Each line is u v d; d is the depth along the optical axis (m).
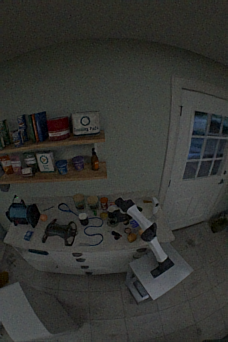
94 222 1.180
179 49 0.771
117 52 0.790
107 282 1.291
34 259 1.079
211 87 0.927
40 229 1.067
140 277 0.747
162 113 1.060
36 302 0.548
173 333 0.506
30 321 0.313
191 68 0.859
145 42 0.750
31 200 1.355
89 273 1.247
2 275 1.025
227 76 0.865
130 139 1.152
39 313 0.433
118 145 1.169
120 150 1.193
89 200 1.269
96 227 1.129
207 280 1.055
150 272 0.767
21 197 1.325
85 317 0.826
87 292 1.150
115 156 1.216
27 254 1.107
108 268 1.222
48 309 0.597
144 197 1.462
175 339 0.407
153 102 1.010
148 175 1.353
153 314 0.831
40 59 0.736
